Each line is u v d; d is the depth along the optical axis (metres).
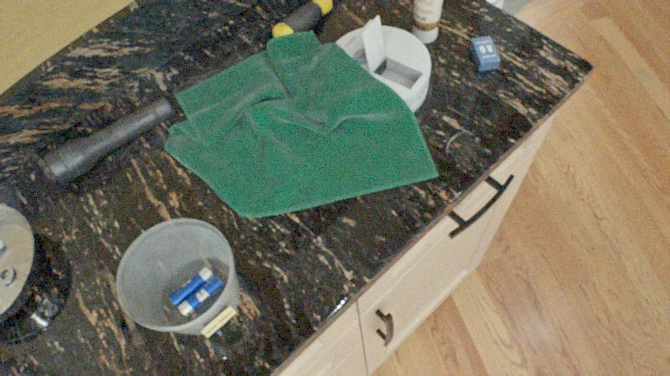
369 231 0.545
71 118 0.642
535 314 1.376
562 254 1.454
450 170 0.575
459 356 1.338
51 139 0.640
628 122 1.660
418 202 0.558
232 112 0.618
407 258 0.691
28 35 0.544
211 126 0.619
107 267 0.549
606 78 1.760
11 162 0.614
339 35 0.696
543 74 0.633
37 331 0.518
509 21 0.684
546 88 0.622
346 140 0.604
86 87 0.629
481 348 1.344
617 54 1.813
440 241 0.758
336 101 0.584
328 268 0.528
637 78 1.751
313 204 0.565
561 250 1.460
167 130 0.637
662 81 1.737
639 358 1.285
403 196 0.563
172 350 0.499
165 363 0.493
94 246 0.563
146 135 0.636
